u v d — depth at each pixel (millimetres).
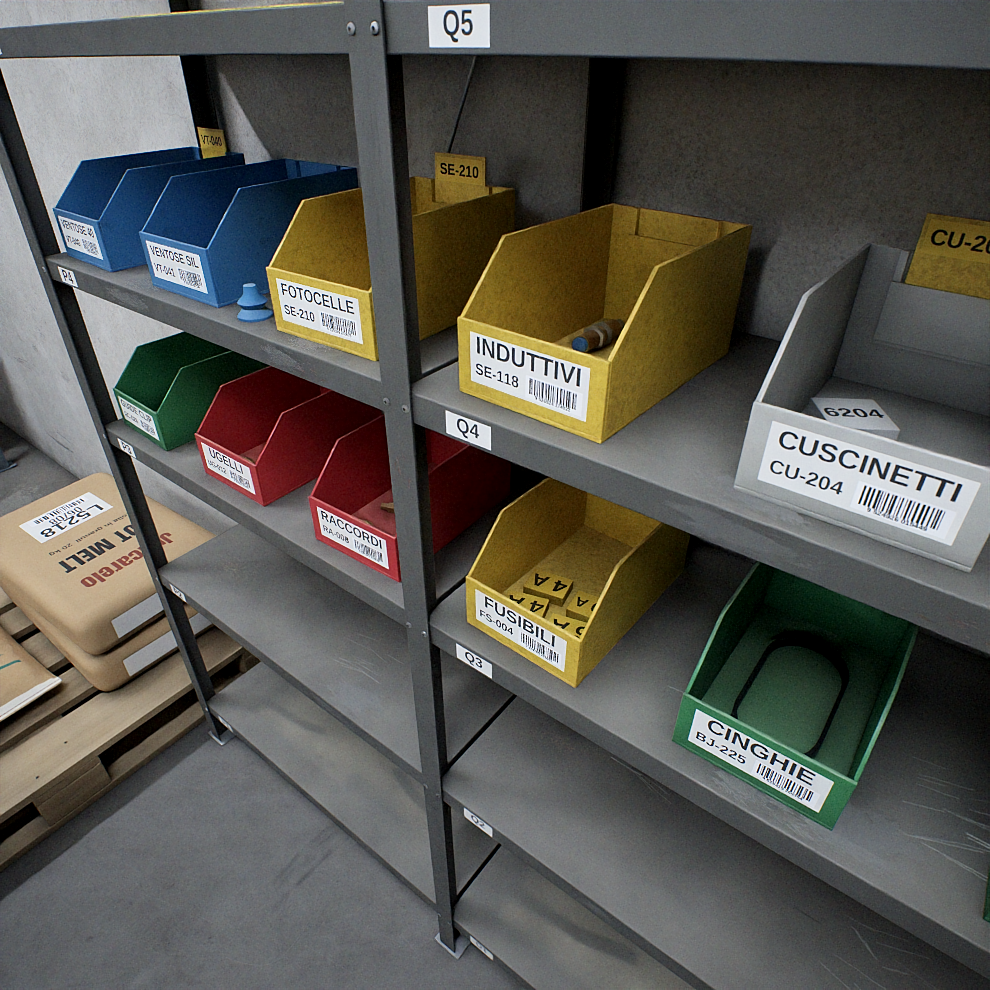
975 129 546
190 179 859
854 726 648
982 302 521
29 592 1559
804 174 640
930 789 596
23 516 1765
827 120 608
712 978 757
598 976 1112
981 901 515
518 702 1082
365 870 1396
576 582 822
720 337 648
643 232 678
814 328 492
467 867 1265
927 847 552
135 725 1534
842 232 642
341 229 757
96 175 992
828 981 752
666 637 752
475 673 1132
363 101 486
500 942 1157
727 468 500
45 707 1559
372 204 527
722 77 645
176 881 1373
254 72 1034
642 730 651
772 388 451
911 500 403
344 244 768
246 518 954
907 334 564
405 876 1251
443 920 1212
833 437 416
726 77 643
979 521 384
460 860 1276
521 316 634
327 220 737
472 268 739
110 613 1496
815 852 552
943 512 394
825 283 471
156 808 1506
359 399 660
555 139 781
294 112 1020
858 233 634
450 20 419
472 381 592
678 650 736
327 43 487
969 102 540
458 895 1228
